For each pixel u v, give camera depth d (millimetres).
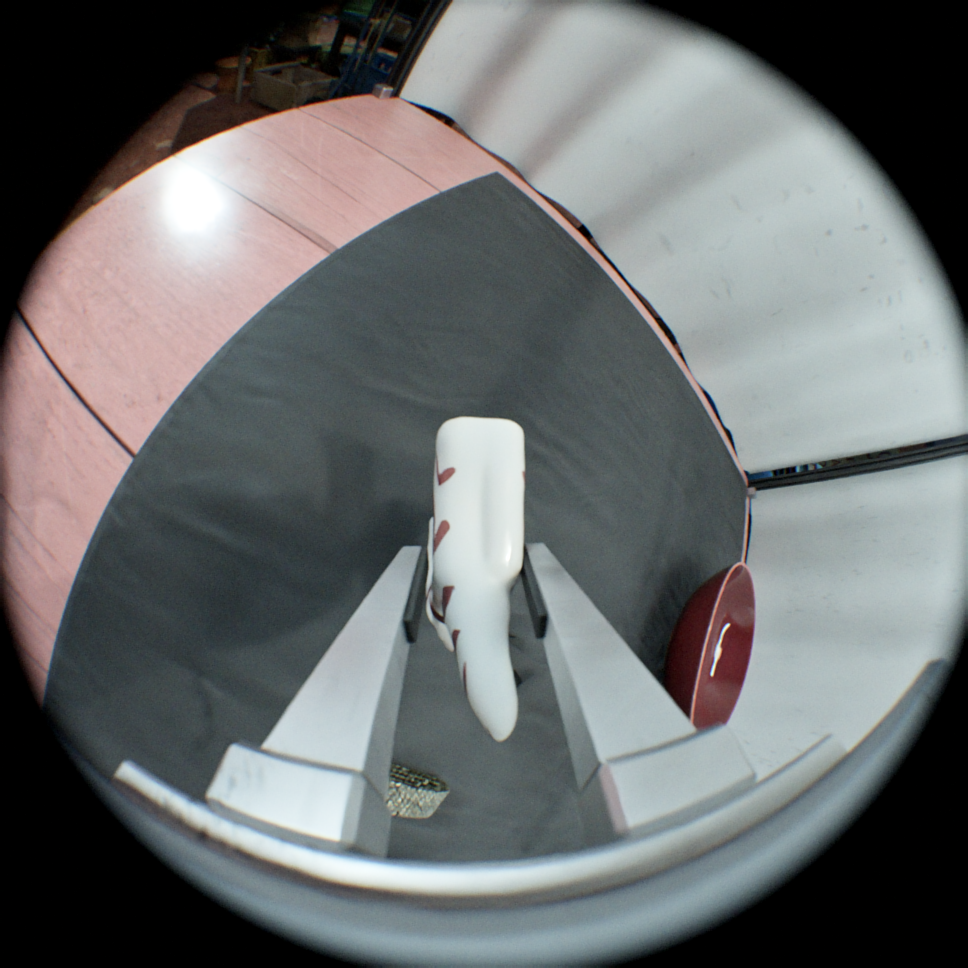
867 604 257
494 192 266
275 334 146
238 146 124
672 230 288
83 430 80
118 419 94
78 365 76
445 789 142
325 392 160
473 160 262
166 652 93
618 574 263
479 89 212
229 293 132
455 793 155
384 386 178
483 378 217
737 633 331
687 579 337
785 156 129
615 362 312
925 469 215
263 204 142
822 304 232
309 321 158
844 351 259
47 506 62
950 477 163
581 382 273
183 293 115
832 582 326
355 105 188
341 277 170
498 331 231
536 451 232
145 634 89
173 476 111
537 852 174
